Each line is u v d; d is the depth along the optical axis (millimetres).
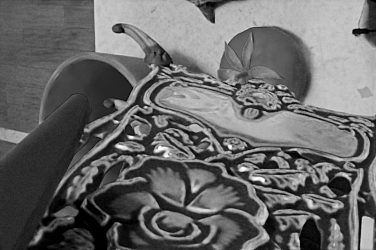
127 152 113
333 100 399
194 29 459
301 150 125
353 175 118
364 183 117
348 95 392
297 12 405
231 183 105
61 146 76
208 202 99
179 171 106
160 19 477
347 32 386
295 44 388
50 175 70
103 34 518
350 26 384
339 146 129
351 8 382
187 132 125
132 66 384
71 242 87
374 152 130
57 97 432
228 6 437
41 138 74
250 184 104
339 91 395
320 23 396
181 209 98
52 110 435
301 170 117
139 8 489
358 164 124
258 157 118
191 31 461
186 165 107
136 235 88
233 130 128
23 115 2055
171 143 116
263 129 131
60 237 89
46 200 68
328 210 106
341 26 388
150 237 88
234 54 389
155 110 131
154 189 100
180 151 114
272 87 152
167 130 123
